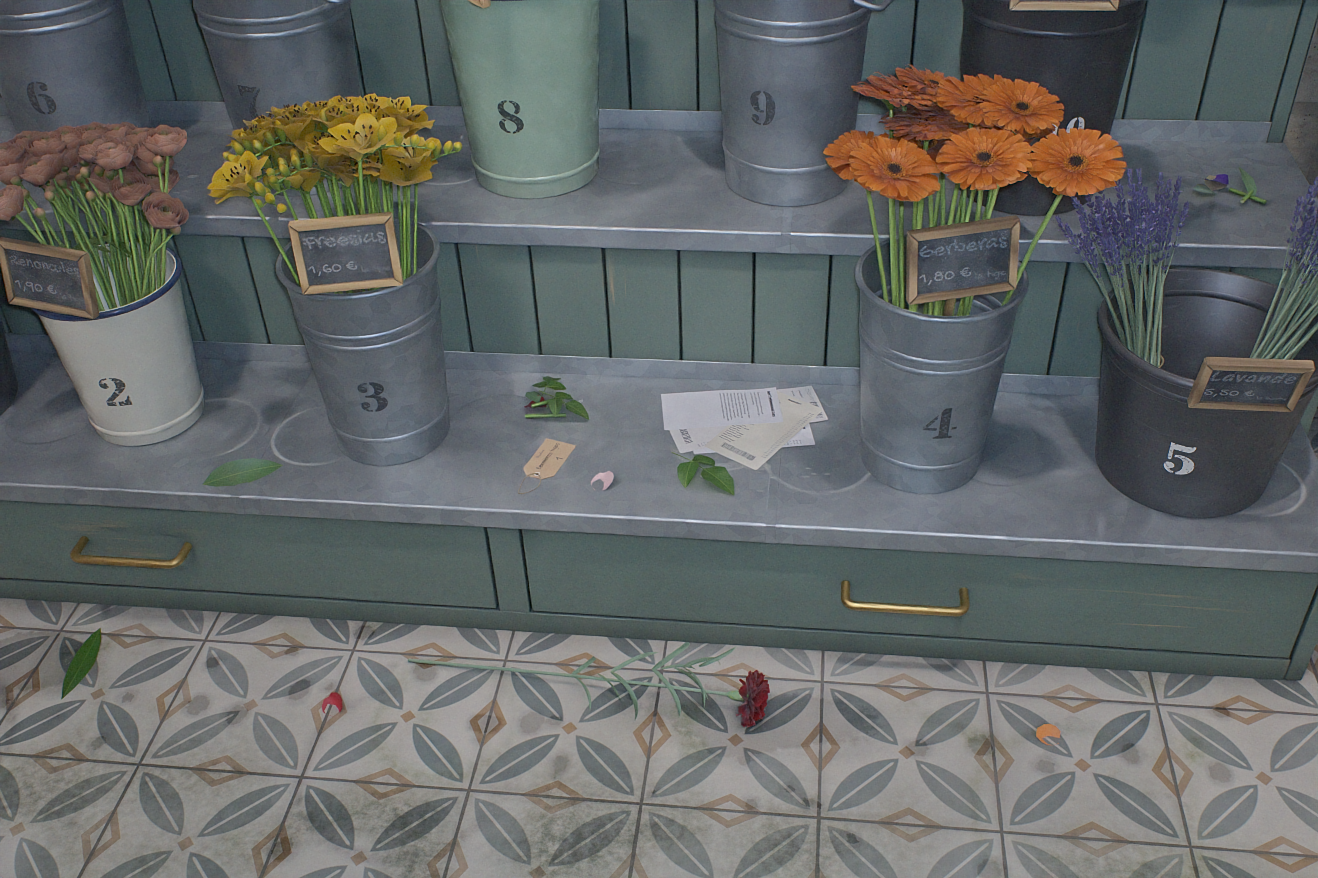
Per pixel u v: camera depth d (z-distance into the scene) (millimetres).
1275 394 1326
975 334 1383
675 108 1801
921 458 1500
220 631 1702
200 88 1865
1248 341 1546
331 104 1478
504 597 1648
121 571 1700
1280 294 1497
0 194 1405
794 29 1474
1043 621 1564
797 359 1702
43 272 1460
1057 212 1589
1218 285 1537
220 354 1807
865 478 1565
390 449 1594
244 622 1713
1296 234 1536
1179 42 1665
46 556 1699
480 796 1483
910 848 1411
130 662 1663
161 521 1633
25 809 1488
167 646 1683
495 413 1691
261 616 1721
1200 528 1477
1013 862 1394
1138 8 1450
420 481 1586
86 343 1546
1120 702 1562
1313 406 1768
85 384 1597
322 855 1427
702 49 1744
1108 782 1471
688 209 1632
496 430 1662
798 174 1596
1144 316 1558
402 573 1641
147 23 1813
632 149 1772
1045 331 1634
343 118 1439
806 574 1561
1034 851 1404
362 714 1583
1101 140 1240
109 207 1567
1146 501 1502
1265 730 1522
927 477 1519
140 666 1657
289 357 1796
